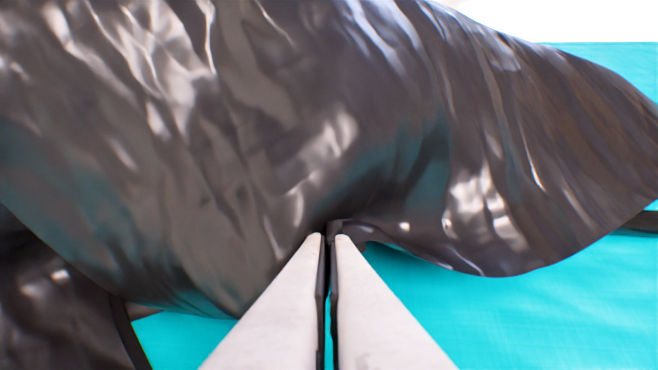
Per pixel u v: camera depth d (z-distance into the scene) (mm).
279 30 111
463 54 141
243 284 96
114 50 106
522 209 140
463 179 132
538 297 145
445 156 127
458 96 131
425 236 128
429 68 124
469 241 130
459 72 135
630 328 134
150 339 137
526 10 429
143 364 129
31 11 98
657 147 183
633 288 147
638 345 129
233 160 105
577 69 196
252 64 110
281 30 111
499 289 148
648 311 139
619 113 189
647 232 159
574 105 180
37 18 98
